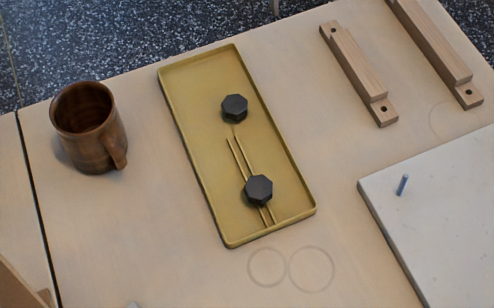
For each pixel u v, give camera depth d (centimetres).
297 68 88.5
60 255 73.2
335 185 77.9
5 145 81.9
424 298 68.1
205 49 90.8
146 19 205.8
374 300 69.6
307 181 78.2
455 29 92.3
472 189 75.2
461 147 78.6
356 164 79.5
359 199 76.7
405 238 71.8
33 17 207.1
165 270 71.9
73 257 73.0
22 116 84.5
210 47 91.0
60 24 205.1
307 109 84.5
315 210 74.6
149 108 85.0
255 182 74.3
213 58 89.4
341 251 72.9
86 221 75.6
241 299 69.9
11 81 191.9
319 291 70.3
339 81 87.1
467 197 74.6
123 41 200.5
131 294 70.4
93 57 196.9
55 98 74.0
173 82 87.1
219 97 85.5
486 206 73.9
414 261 70.2
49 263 73.2
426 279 69.0
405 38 91.4
